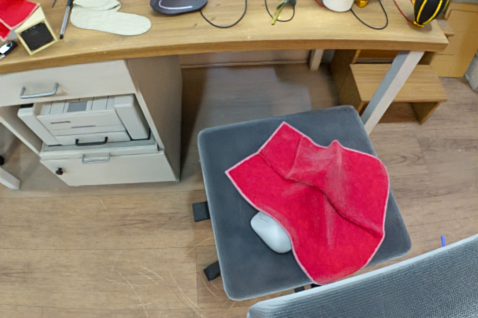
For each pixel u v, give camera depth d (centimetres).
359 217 68.4
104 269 107.1
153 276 106.8
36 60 55.2
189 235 114.2
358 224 67.4
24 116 78.7
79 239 111.8
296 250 65.0
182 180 124.3
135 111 82.9
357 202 70.7
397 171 127.9
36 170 124.6
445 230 115.7
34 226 113.1
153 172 109.5
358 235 67.2
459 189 124.2
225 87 146.5
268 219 66.5
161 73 98.0
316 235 66.1
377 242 66.3
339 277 65.9
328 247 65.0
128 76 64.9
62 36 56.9
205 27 58.5
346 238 66.9
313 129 80.0
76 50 55.7
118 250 110.6
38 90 65.1
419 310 15.6
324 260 64.4
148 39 56.9
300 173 68.6
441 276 16.8
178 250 111.5
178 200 120.4
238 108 141.0
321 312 16.1
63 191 120.6
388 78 77.4
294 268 64.0
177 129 125.6
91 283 104.4
